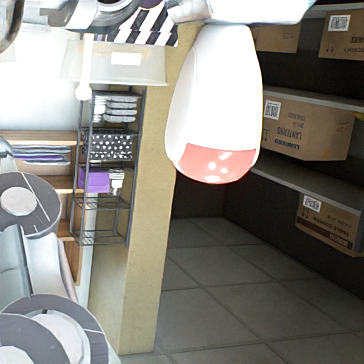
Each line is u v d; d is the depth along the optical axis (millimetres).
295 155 3209
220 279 3351
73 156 2555
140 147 2206
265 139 3472
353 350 2637
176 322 2793
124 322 2395
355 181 3254
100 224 2656
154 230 2321
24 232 84
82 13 214
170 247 3822
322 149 3170
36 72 2452
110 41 1829
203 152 132
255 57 133
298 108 3187
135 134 2189
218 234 4173
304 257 3667
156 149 2226
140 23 1848
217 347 2573
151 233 2321
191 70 137
